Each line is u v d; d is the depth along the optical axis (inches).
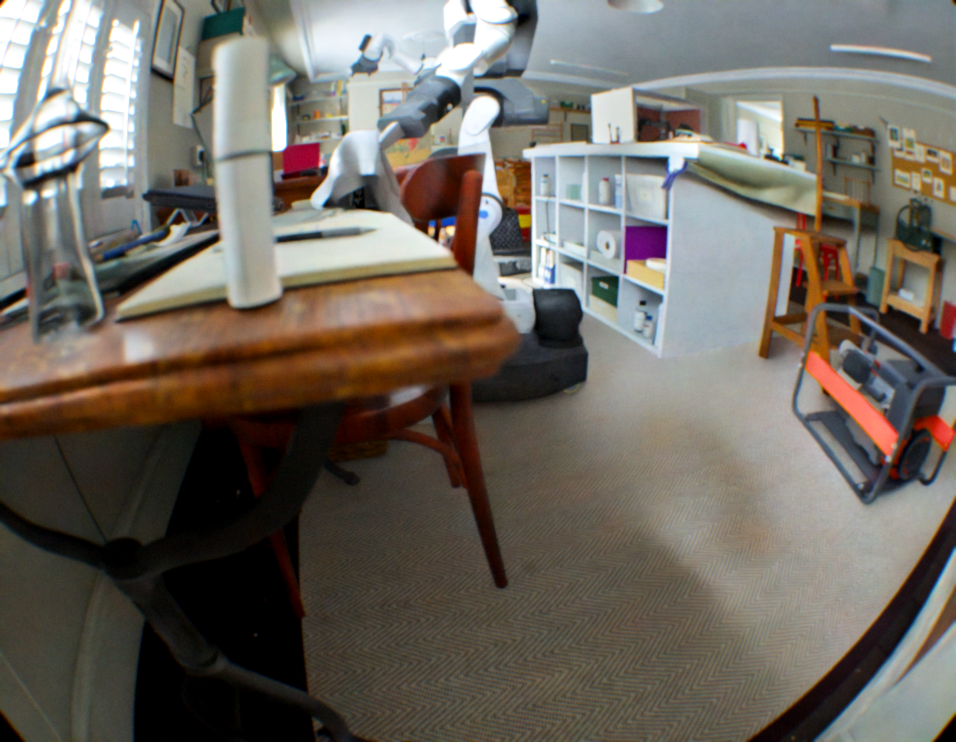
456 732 21.26
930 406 31.14
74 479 21.80
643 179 68.20
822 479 40.68
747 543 34.65
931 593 19.34
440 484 46.69
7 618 8.43
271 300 8.08
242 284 7.63
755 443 49.47
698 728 18.83
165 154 46.23
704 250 69.20
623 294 83.81
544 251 116.95
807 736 14.25
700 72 178.49
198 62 51.92
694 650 25.37
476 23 43.84
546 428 56.24
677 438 52.32
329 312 7.55
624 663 25.61
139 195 36.67
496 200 55.31
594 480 46.25
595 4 111.18
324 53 158.00
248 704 21.19
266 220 7.57
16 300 17.22
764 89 148.85
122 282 11.82
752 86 155.95
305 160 57.58
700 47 137.42
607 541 37.83
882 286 109.01
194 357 6.18
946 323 82.31
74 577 18.60
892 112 86.52
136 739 13.79
